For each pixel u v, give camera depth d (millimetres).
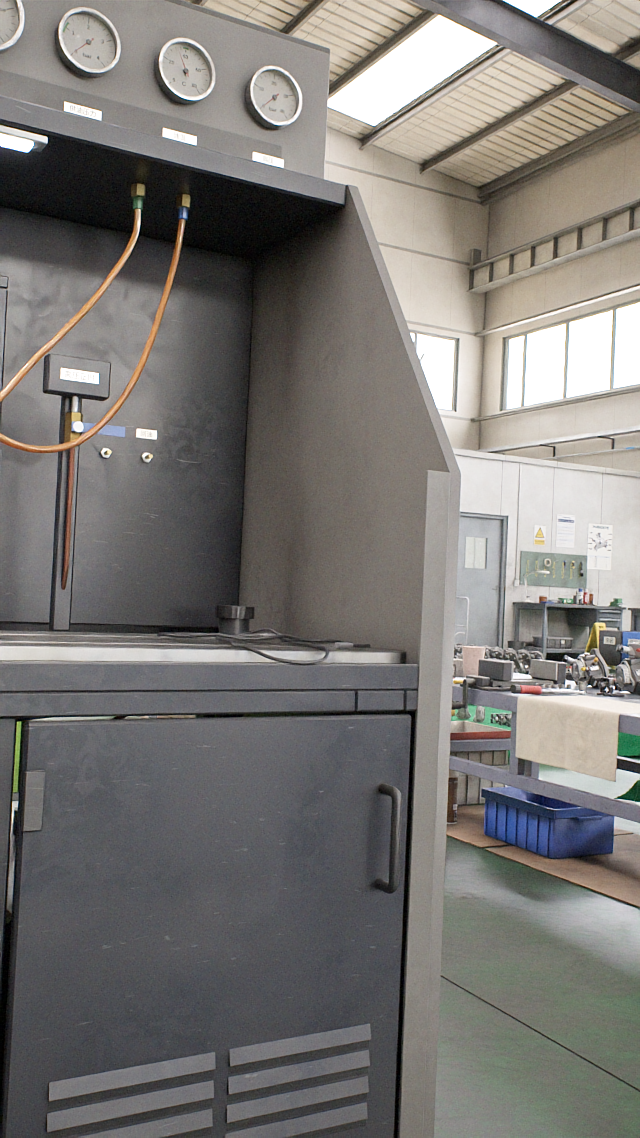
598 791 5077
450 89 18111
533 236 20938
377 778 1485
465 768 3957
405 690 1511
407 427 1648
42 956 1261
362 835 1473
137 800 1318
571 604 15807
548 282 20476
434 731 1529
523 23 15831
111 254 2022
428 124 19772
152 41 1788
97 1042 1293
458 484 1552
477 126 19655
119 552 2028
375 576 1706
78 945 1282
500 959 2654
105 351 2016
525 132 19582
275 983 1408
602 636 14178
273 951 1407
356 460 1776
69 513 1694
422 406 1616
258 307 2141
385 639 1670
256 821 1395
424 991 1519
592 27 16199
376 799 1484
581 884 3370
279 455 2025
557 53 16144
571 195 20047
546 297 20503
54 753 1268
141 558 2049
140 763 1319
